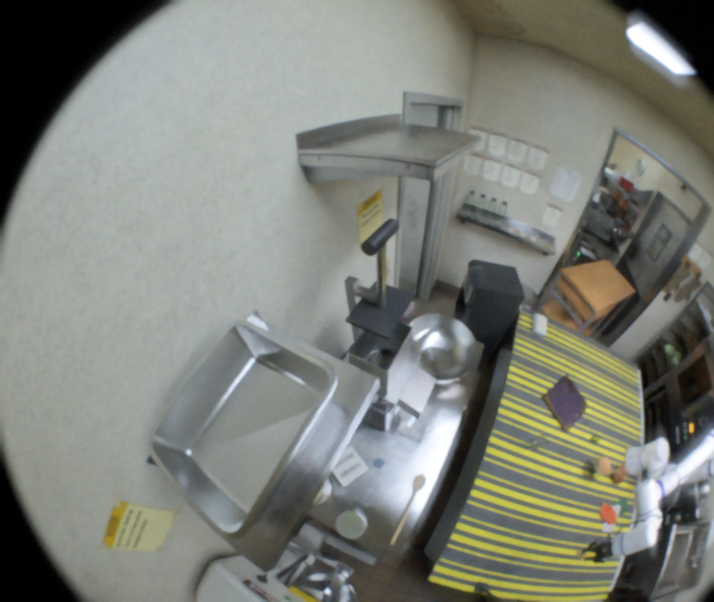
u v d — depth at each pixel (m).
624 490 0.922
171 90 0.113
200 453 0.368
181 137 0.187
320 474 0.376
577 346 1.558
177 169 0.215
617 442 1.120
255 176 0.361
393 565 1.356
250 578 0.509
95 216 0.124
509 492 1.029
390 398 0.796
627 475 0.976
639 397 1.295
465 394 1.233
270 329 0.544
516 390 1.361
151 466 0.315
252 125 0.284
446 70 0.734
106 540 0.137
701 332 1.216
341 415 0.439
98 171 0.094
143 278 0.244
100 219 0.135
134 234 0.201
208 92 0.168
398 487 0.972
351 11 0.200
